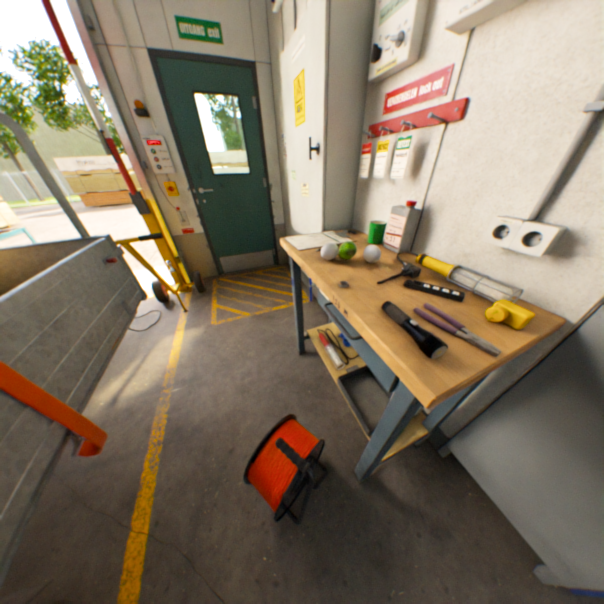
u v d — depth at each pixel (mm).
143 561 656
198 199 2085
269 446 718
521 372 549
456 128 553
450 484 839
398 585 618
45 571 614
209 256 2457
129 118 1568
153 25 1350
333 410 1127
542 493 556
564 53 343
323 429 1042
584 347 422
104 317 752
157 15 1330
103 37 1281
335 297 534
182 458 930
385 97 737
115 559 656
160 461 917
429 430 845
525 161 440
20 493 364
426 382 309
